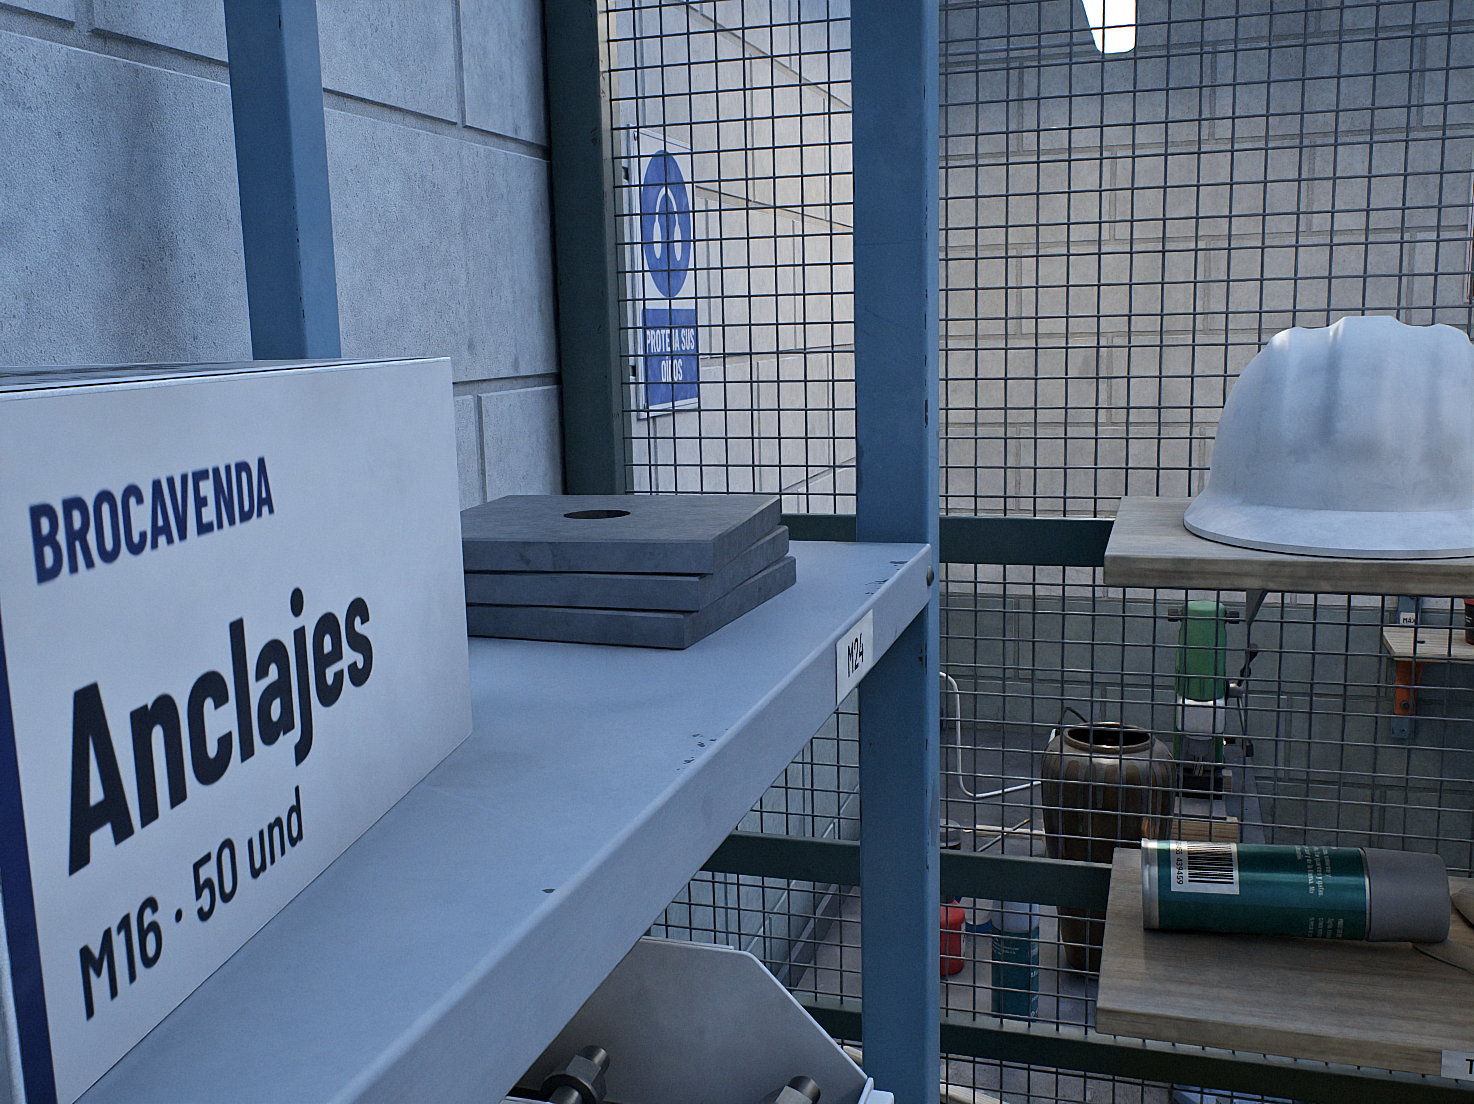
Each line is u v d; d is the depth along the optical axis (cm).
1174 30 292.6
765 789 39.8
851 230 240.5
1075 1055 123.3
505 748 35.7
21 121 67.5
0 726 18.0
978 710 329.8
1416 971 94.1
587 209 122.7
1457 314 285.4
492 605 48.3
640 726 37.3
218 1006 22.3
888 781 69.3
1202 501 95.4
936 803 71.1
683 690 40.9
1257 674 309.1
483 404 113.4
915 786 68.9
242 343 83.9
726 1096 68.8
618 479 127.0
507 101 116.0
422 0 102.7
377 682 30.5
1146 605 314.0
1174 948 98.4
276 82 73.2
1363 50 282.6
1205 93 292.8
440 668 34.5
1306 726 307.8
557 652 46.1
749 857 128.1
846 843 125.2
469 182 110.2
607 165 122.7
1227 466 93.2
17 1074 18.4
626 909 29.7
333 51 92.1
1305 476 87.2
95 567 20.1
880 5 63.2
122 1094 19.8
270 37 72.9
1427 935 94.3
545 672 43.5
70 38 70.7
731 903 182.3
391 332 99.8
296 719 26.5
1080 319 308.1
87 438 19.9
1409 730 111.5
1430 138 103.9
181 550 22.4
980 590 324.9
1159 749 198.7
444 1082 22.3
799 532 121.4
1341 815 308.7
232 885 24.0
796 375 206.9
